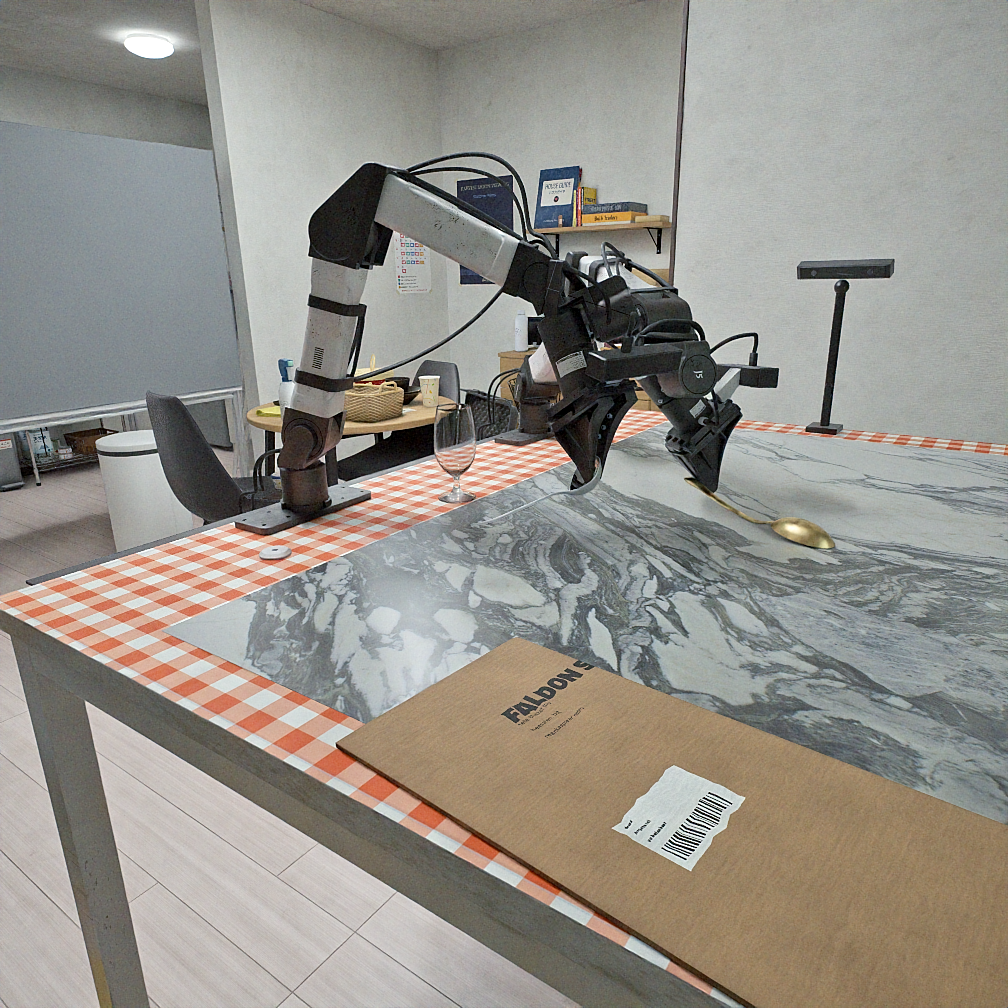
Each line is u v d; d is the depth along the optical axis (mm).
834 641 651
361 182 848
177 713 578
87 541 3538
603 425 898
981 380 1735
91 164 2722
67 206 2681
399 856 453
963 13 1587
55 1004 1284
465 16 3569
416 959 1350
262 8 3225
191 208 3053
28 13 3484
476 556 860
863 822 433
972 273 1693
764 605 723
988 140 1616
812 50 1763
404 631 682
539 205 3914
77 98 4651
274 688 592
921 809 443
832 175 1804
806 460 1269
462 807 450
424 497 1096
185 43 3930
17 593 782
